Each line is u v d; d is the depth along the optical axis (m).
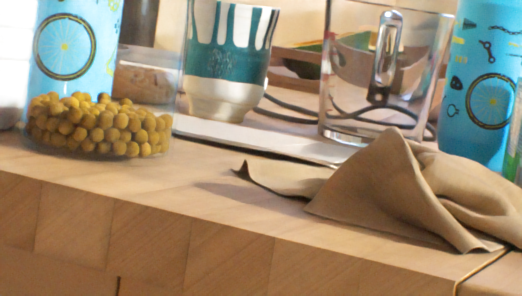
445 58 2.072
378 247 0.558
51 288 0.622
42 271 0.624
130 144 0.678
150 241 0.573
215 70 0.971
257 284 0.551
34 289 0.626
